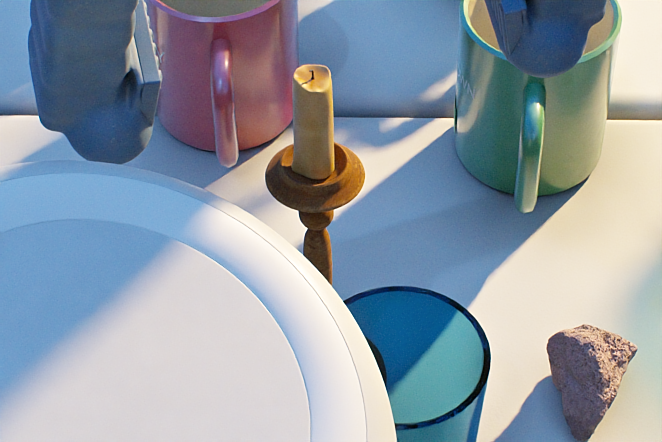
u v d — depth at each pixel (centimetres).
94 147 55.5
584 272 84.2
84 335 35.5
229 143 83.3
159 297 36.6
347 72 93.6
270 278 37.5
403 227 86.0
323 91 65.4
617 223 86.5
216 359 36.1
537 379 79.7
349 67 93.9
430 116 92.8
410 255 84.7
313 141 67.2
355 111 92.5
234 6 91.1
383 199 87.2
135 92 54.6
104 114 54.9
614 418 78.3
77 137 55.5
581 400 76.4
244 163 88.7
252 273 37.5
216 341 36.4
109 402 34.9
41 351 35.0
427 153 89.5
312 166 68.3
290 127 90.6
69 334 35.4
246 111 87.0
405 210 86.8
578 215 86.8
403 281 83.6
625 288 83.6
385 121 91.1
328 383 36.5
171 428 35.0
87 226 37.0
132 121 55.3
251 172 88.3
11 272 35.8
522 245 85.4
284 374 36.4
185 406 35.3
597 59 81.3
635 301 83.1
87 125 55.1
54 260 36.3
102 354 35.4
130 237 37.1
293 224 86.0
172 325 36.3
